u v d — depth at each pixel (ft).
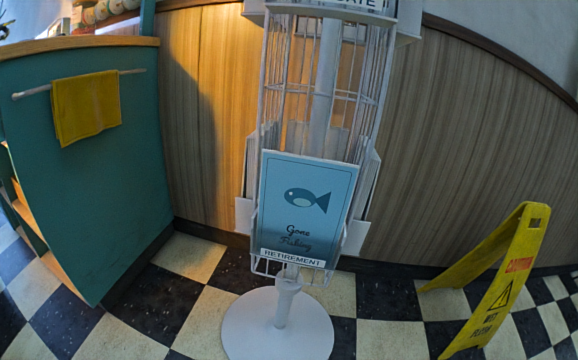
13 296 1.268
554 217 1.836
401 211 2.458
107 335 1.611
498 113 1.683
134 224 2.378
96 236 1.767
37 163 1.051
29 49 0.711
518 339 1.425
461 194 2.184
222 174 2.756
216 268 2.899
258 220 1.041
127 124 2.038
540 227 1.243
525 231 1.265
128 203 2.243
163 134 2.694
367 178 0.981
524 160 1.760
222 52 2.107
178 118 2.547
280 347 1.911
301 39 1.912
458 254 2.541
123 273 2.216
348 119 2.157
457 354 1.635
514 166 1.839
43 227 1.126
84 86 1.224
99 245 1.807
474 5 1.292
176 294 2.398
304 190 0.934
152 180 2.648
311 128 1.110
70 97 1.136
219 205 2.988
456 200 2.231
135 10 1.967
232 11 1.893
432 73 1.754
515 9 1.084
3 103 0.644
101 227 1.838
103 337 1.567
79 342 1.363
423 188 2.275
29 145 0.953
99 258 1.800
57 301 1.661
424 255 2.663
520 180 1.872
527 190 1.881
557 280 2.044
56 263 1.862
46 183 1.157
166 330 1.927
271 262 3.128
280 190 0.957
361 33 1.083
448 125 1.920
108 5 1.740
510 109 1.610
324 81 0.987
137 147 2.270
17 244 2.035
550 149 1.549
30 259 1.959
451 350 1.585
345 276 2.972
